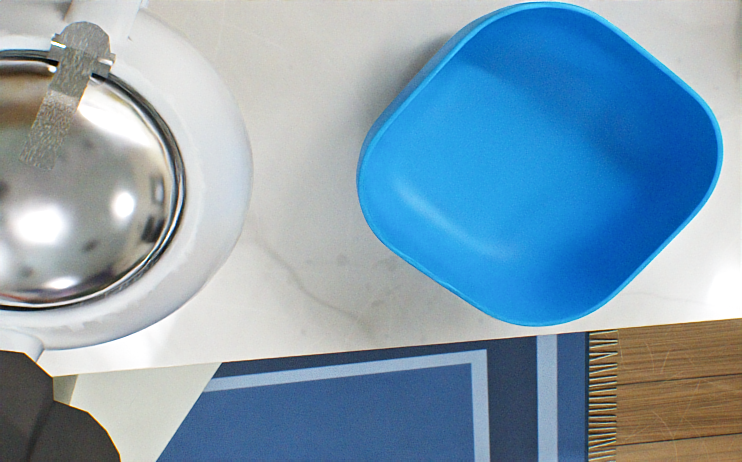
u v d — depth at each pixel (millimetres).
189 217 236
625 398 1453
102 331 250
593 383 1437
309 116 342
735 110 363
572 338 1406
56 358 358
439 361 1388
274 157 345
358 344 372
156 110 227
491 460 1452
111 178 221
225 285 358
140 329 263
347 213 355
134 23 241
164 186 229
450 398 1409
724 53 356
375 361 1374
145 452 1356
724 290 387
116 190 222
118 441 1345
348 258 361
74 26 214
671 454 1496
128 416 1335
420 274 367
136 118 223
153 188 227
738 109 363
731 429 1496
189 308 359
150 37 239
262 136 342
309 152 346
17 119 214
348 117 344
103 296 242
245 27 330
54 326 240
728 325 1438
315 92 340
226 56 332
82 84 217
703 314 389
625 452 1483
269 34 332
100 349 359
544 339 1400
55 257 224
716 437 1497
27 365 76
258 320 364
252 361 1348
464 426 1427
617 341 1421
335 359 1365
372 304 368
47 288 230
